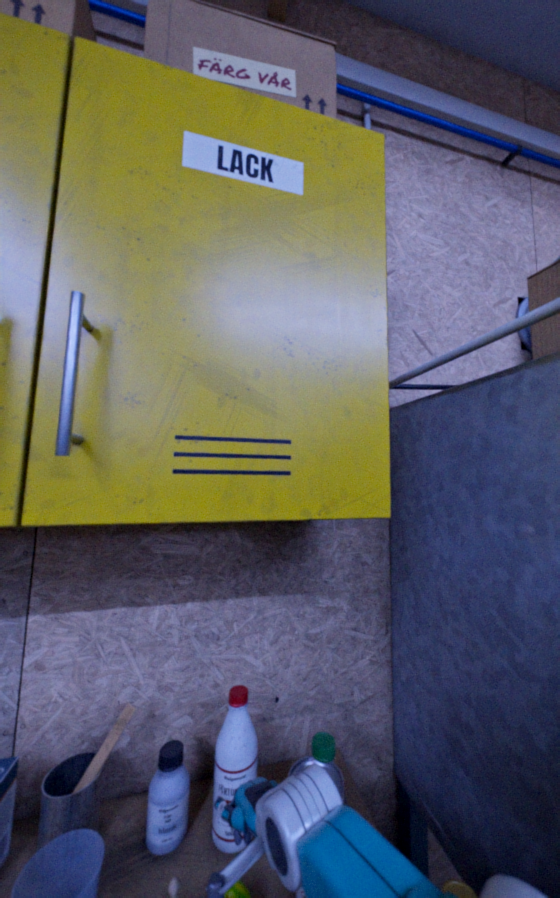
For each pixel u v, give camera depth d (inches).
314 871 9.64
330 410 17.35
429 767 23.44
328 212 18.61
